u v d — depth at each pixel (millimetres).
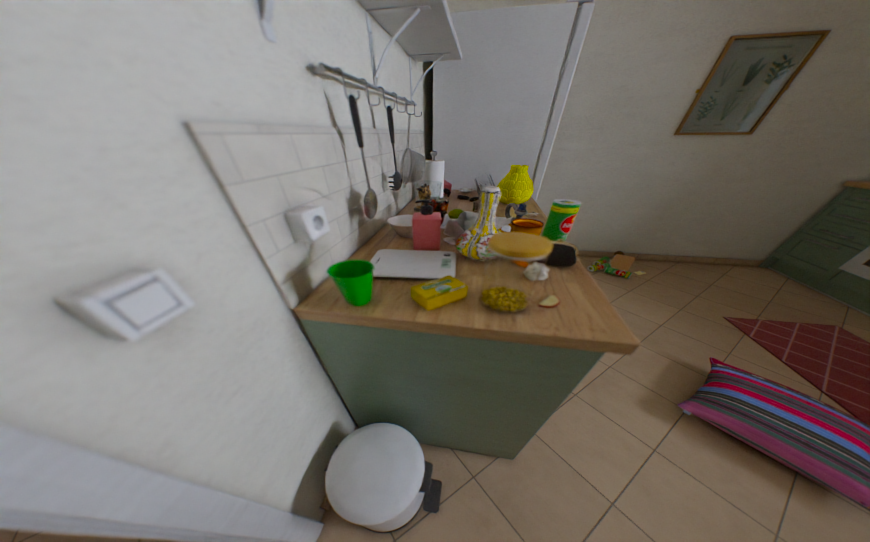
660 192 2031
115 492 273
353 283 467
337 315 512
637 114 1733
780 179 1844
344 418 887
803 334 1519
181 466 353
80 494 247
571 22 1090
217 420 399
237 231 390
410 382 660
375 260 684
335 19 556
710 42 1466
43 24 201
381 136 855
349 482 628
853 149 1671
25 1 192
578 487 878
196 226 332
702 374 1281
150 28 263
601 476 905
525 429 742
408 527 792
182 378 339
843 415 975
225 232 372
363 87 716
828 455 850
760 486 875
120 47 244
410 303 534
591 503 839
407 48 977
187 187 316
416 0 628
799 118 1615
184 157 308
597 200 2151
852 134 1624
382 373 652
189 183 317
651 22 1452
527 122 1353
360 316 501
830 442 875
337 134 600
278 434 548
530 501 845
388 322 499
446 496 859
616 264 2235
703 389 1121
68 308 229
